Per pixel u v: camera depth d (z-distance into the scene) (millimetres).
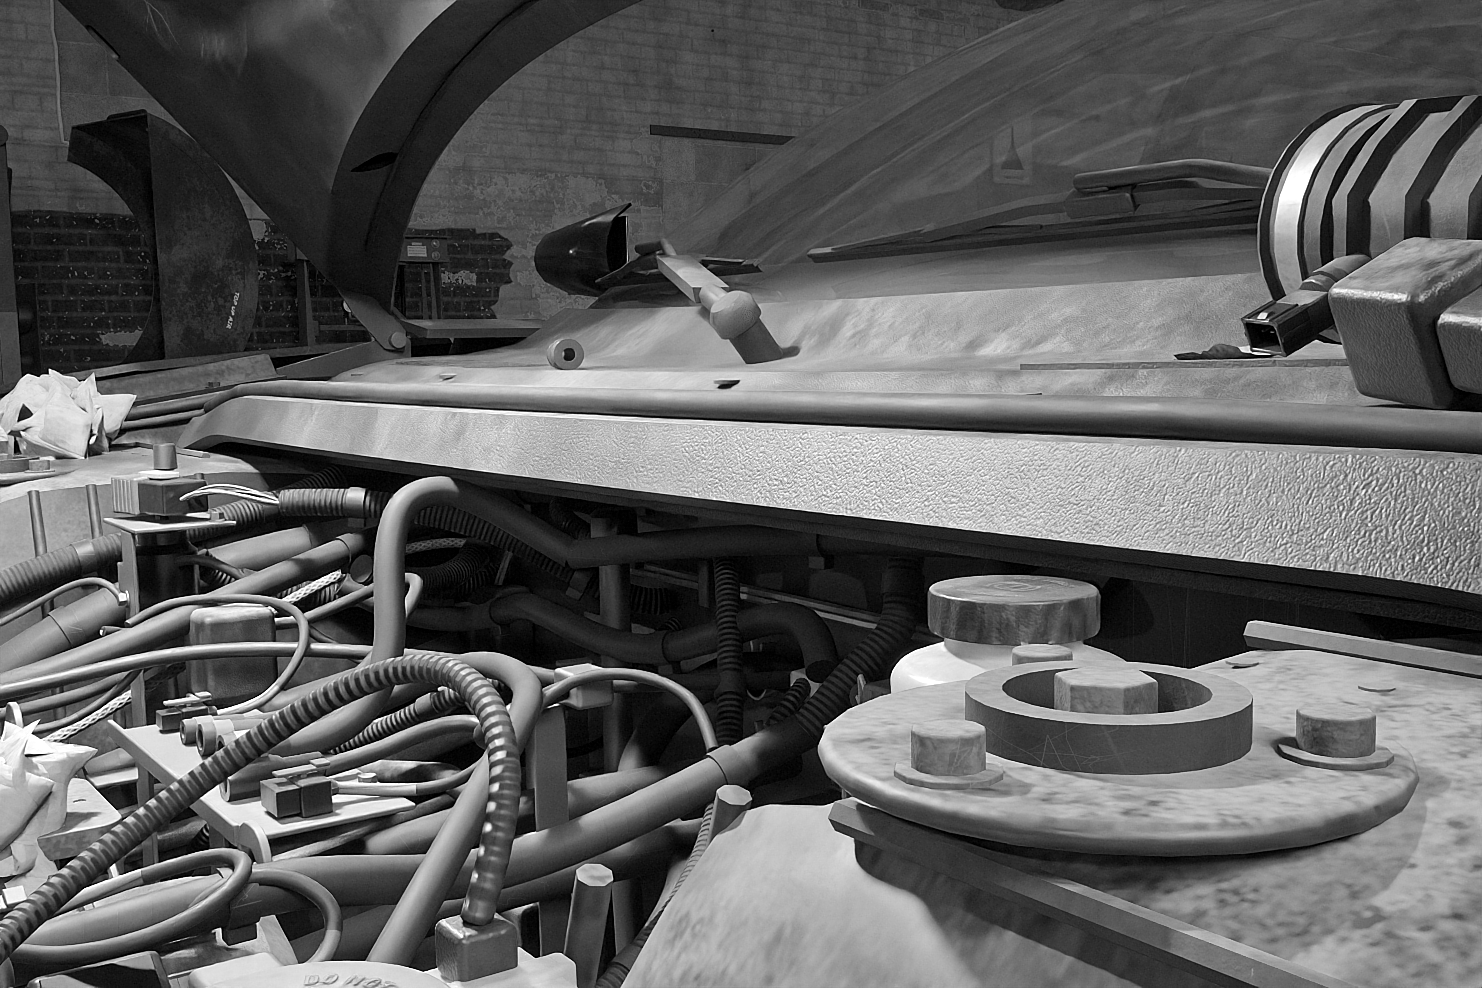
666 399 692
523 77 7172
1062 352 830
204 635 919
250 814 687
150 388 1482
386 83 1144
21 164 5931
